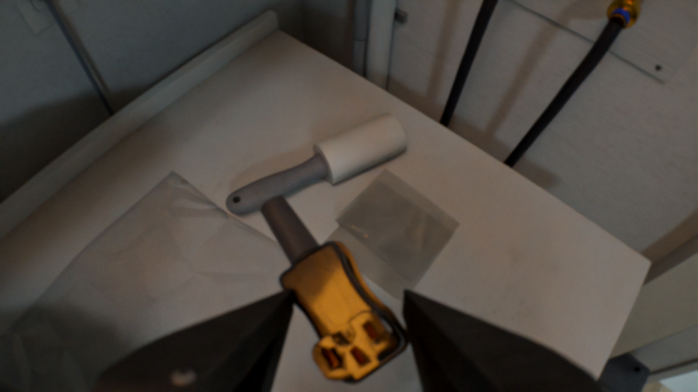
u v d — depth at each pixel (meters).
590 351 0.398
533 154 0.708
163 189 0.495
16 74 0.482
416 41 0.716
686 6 0.389
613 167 0.607
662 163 0.541
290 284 0.143
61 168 0.481
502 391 0.067
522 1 0.527
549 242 0.463
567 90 0.472
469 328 0.098
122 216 0.475
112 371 0.069
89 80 0.578
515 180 0.507
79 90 0.574
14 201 0.452
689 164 0.511
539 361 0.077
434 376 0.111
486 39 0.616
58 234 0.463
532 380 0.069
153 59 0.650
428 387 0.111
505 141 0.734
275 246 0.458
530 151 0.708
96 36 0.547
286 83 0.590
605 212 0.677
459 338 0.092
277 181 0.461
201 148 0.529
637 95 0.506
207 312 0.419
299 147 0.530
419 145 0.533
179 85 0.562
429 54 0.717
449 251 0.458
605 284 0.436
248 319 0.105
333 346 0.117
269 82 0.591
